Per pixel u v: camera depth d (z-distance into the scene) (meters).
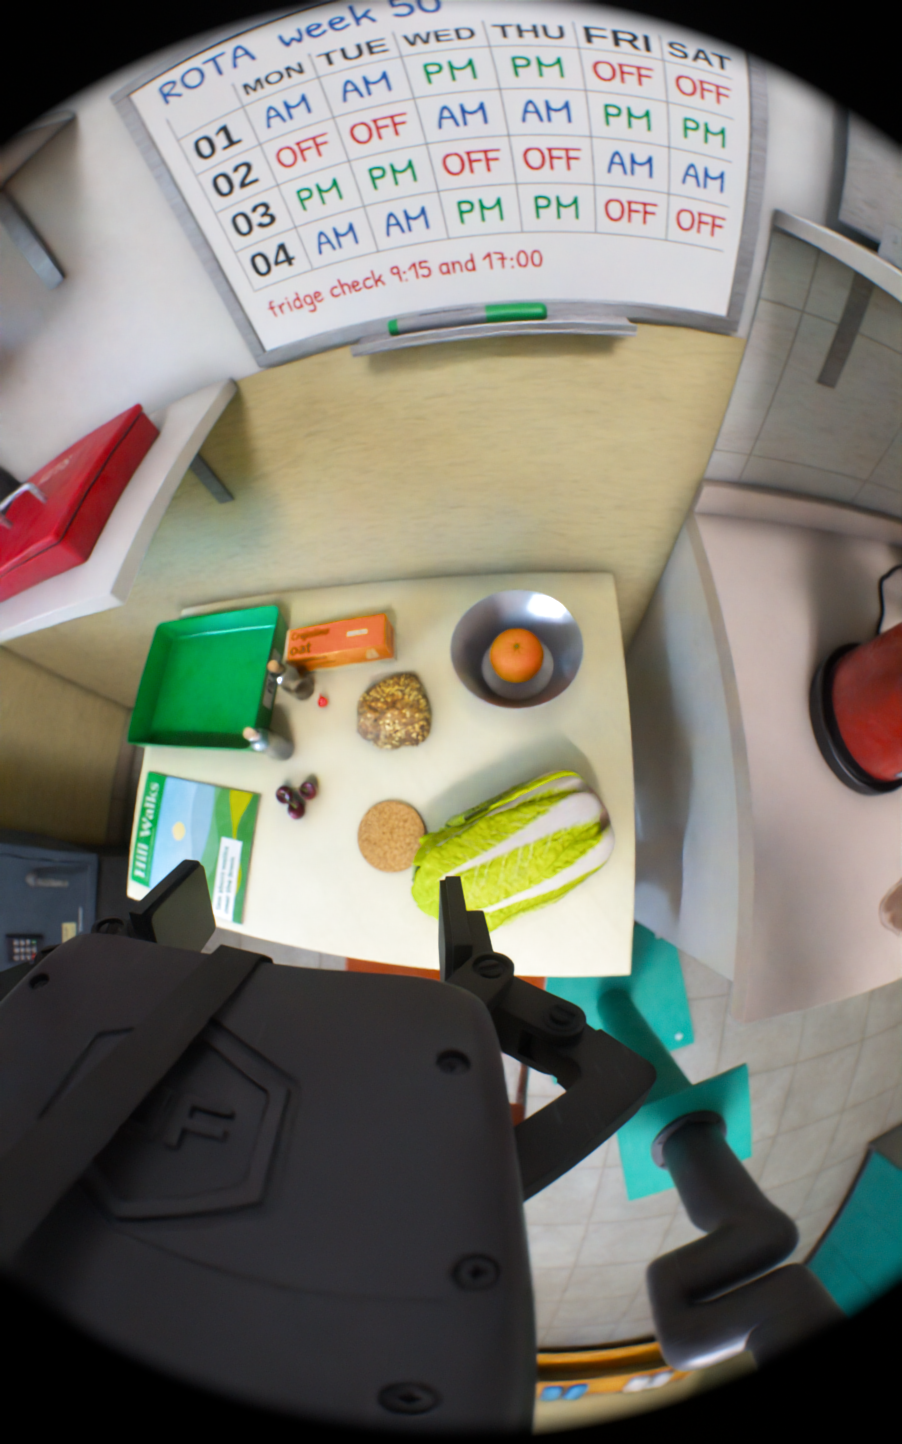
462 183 0.147
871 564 0.399
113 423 0.264
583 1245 0.678
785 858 0.332
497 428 0.405
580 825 0.417
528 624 0.610
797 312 0.185
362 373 0.339
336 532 0.587
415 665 0.644
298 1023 0.057
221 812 0.620
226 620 0.704
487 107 0.077
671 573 0.583
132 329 0.234
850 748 0.315
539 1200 0.806
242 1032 0.052
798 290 0.163
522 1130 0.053
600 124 0.078
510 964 0.095
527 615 0.600
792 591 0.412
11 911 0.672
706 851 0.458
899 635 0.245
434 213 0.174
